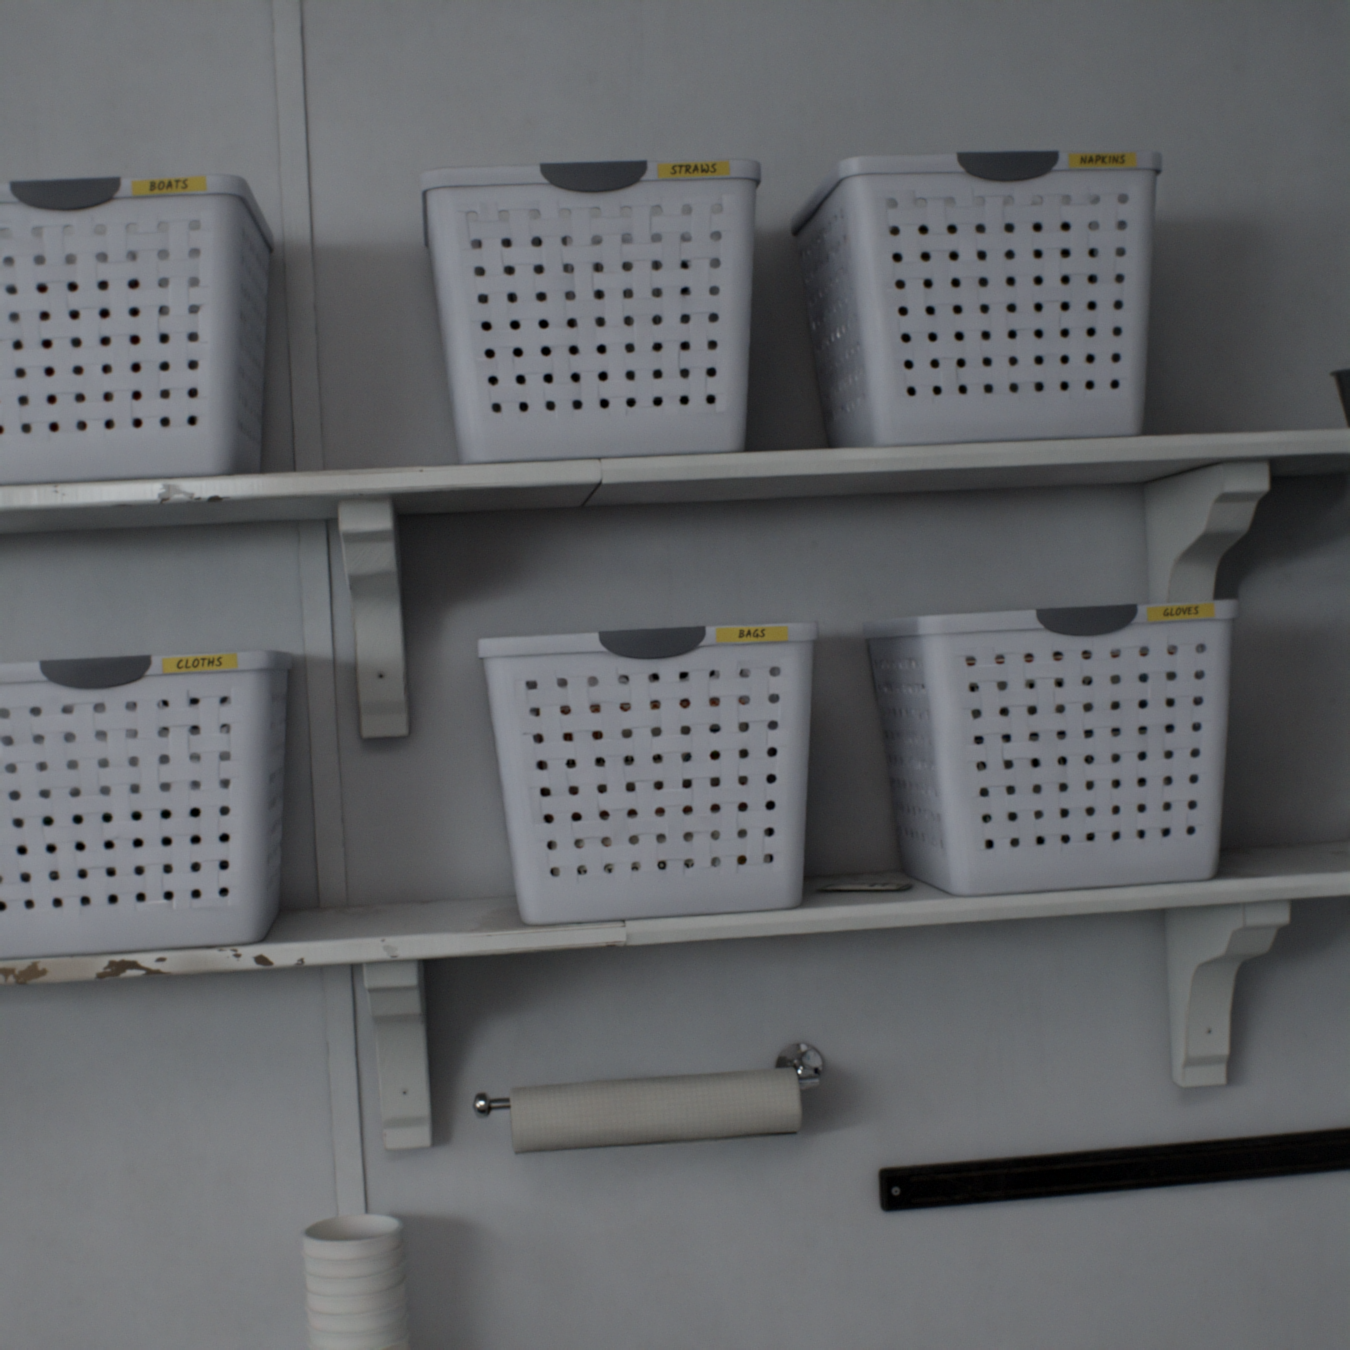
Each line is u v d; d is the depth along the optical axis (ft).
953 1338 6.822
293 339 6.559
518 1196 6.666
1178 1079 6.821
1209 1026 6.736
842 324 6.145
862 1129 6.784
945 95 6.790
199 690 5.659
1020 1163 6.789
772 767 5.847
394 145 6.601
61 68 6.488
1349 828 6.955
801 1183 6.764
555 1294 6.681
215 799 5.692
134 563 6.524
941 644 5.875
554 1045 6.675
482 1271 6.655
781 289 6.736
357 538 5.963
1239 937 6.310
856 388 6.082
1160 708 5.962
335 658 6.593
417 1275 6.633
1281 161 6.914
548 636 5.739
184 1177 6.553
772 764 5.846
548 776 5.785
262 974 6.575
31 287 5.616
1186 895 6.015
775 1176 6.755
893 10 6.769
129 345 5.655
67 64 6.490
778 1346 6.760
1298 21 6.917
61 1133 6.511
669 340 5.819
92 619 6.511
